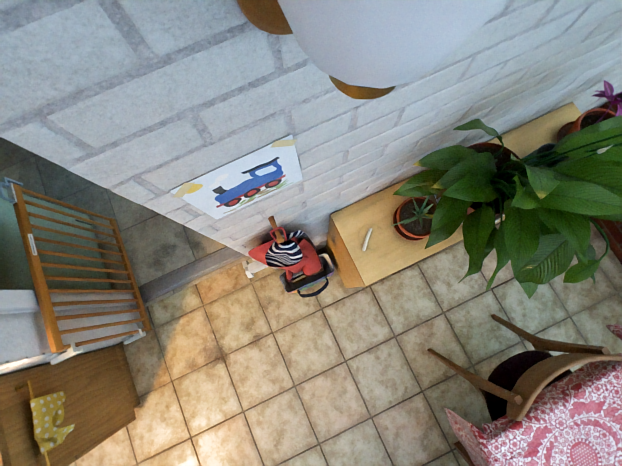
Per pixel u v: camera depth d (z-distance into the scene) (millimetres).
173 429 1837
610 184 655
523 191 629
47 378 1386
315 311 1950
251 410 1842
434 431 1783
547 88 899
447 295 1937
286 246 902
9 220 1506
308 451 1786
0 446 1104
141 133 350
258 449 1801
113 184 410
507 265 1961
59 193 2179
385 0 105
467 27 120
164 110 331
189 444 1817
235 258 2030
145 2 227
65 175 2206
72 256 1541
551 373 1112
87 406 1517
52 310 1284
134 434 1839
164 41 260
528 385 1151
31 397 1238
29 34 215
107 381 1705
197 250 2056
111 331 1673
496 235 847
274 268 1897
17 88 244
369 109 534
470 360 1854
